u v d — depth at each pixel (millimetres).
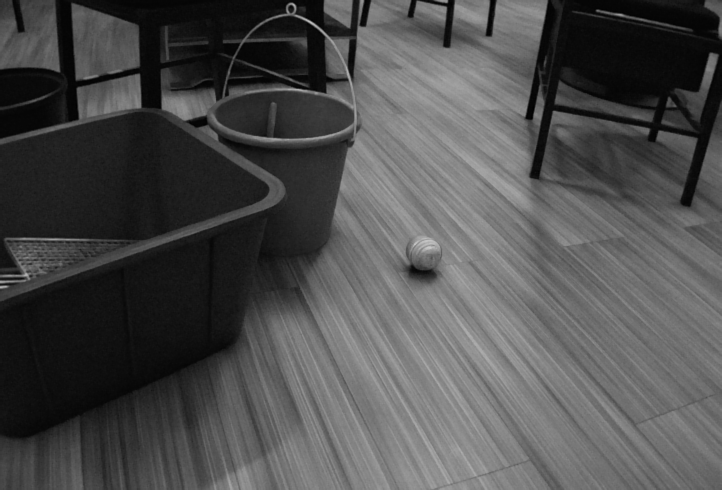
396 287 1090
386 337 974
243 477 726
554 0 1567
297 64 2192
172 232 716
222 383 858
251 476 729
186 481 712
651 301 1112
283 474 736
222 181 920
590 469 772
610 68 1462
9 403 680
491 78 2249
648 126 1430
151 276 731
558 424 839
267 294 1042
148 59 1043
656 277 1184
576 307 1079
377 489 729
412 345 962
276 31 1937
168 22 1045
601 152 1725
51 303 647
